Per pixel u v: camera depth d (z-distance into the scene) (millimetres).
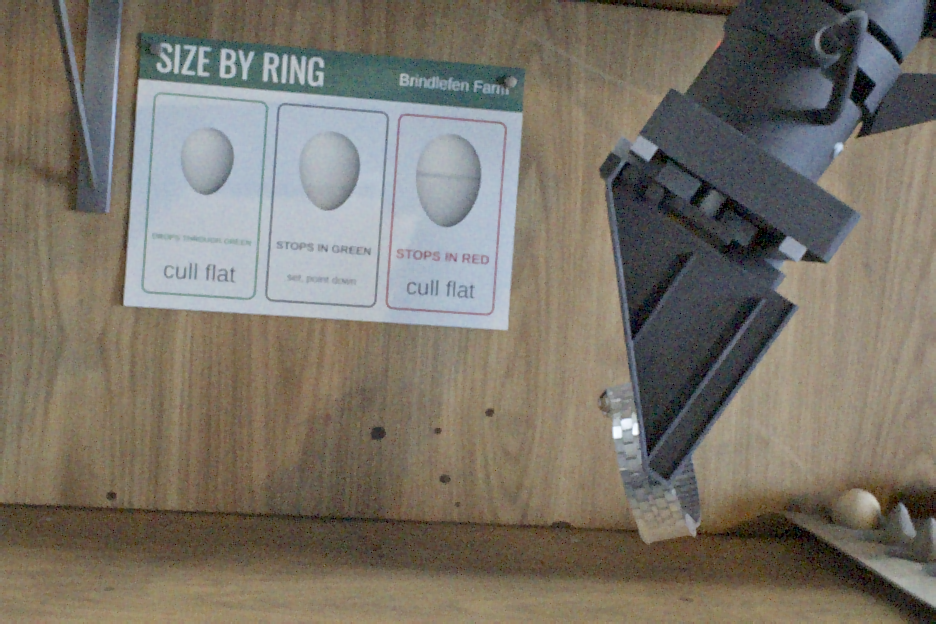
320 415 897
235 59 876
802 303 942
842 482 952
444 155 899
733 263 365
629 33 916
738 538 933
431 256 900
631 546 880
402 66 892
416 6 894
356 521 897
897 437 956
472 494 914
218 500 889
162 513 878
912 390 956
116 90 866
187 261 877
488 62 903
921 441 959
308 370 894
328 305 891
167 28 871
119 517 856
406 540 849
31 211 864
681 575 806
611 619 693
